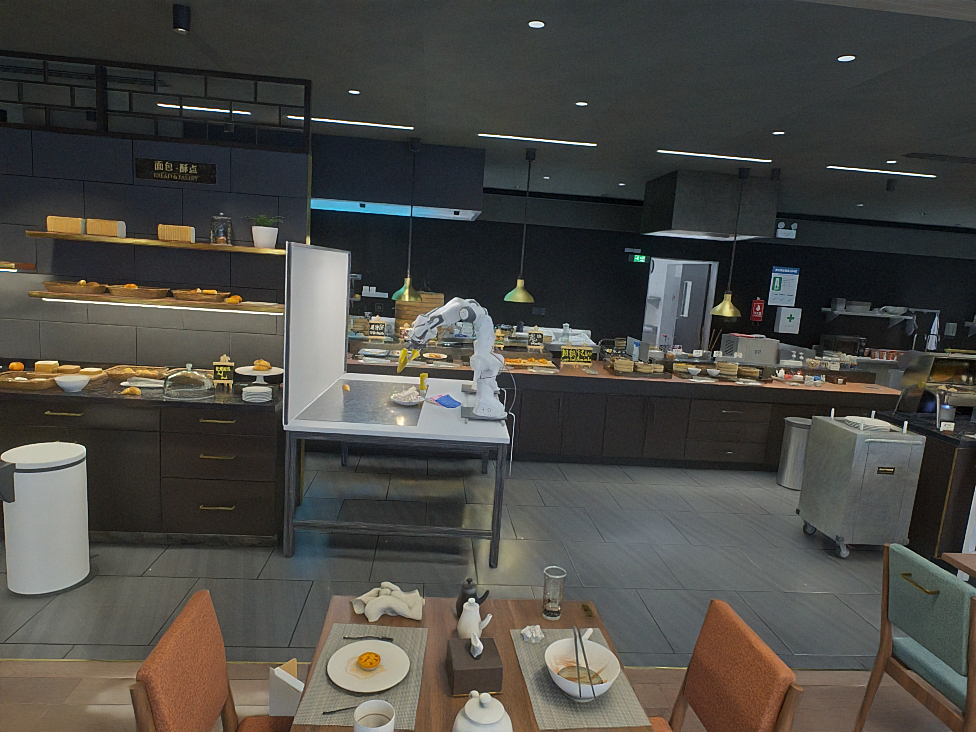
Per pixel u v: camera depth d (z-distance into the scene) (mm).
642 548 4082
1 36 3514
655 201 6653
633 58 3146
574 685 1398
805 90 3450
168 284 4049
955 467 3904
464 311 3904
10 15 3170
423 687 1466
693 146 5035
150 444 3495
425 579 3473
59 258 3967
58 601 3010
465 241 8475
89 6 2973
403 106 4426
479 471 5408
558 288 8686
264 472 3575
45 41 3546
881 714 2617
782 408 5845
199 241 4021
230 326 4124
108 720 2279
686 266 9749
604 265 8686
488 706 1239
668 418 5768
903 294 9121
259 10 2873
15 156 3850
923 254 8998
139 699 1256
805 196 7206
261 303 3953
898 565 2202
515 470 5504
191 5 2872
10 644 2666
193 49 3500
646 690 2662
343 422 3616
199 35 3265
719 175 6111
